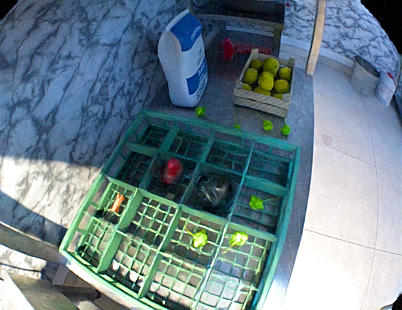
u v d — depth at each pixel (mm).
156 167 564
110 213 571
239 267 455
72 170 558
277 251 374
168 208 540
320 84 1014
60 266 575
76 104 498
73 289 494
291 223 485
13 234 318
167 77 629
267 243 472
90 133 588
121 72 622
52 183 493
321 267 572
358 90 944
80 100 506
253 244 463
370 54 777
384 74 745
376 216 599
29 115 365
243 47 1015
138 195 512
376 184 664
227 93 750
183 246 500
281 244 380
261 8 716
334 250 589
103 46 501
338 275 539
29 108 358
